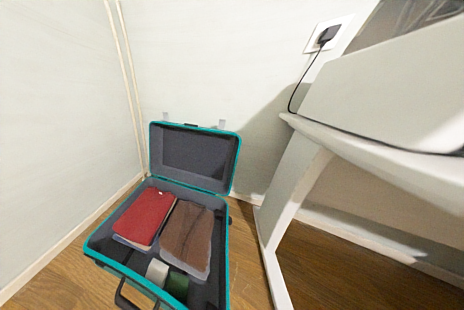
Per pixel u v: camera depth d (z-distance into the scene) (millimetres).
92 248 612
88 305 556
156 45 747
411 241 740
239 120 750
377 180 521
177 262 586
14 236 557
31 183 547
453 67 246
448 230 532
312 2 517
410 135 255
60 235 682
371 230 772
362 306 623
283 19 547
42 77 519
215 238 707
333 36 507
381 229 755
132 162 1023
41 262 642
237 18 586
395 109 278
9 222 535
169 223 666
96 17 655
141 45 778
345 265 719
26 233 580
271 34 570
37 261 633
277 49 580
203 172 927
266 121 704
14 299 597
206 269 566
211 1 597
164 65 775
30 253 611
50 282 616
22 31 483
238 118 748
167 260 598
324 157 416
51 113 549
